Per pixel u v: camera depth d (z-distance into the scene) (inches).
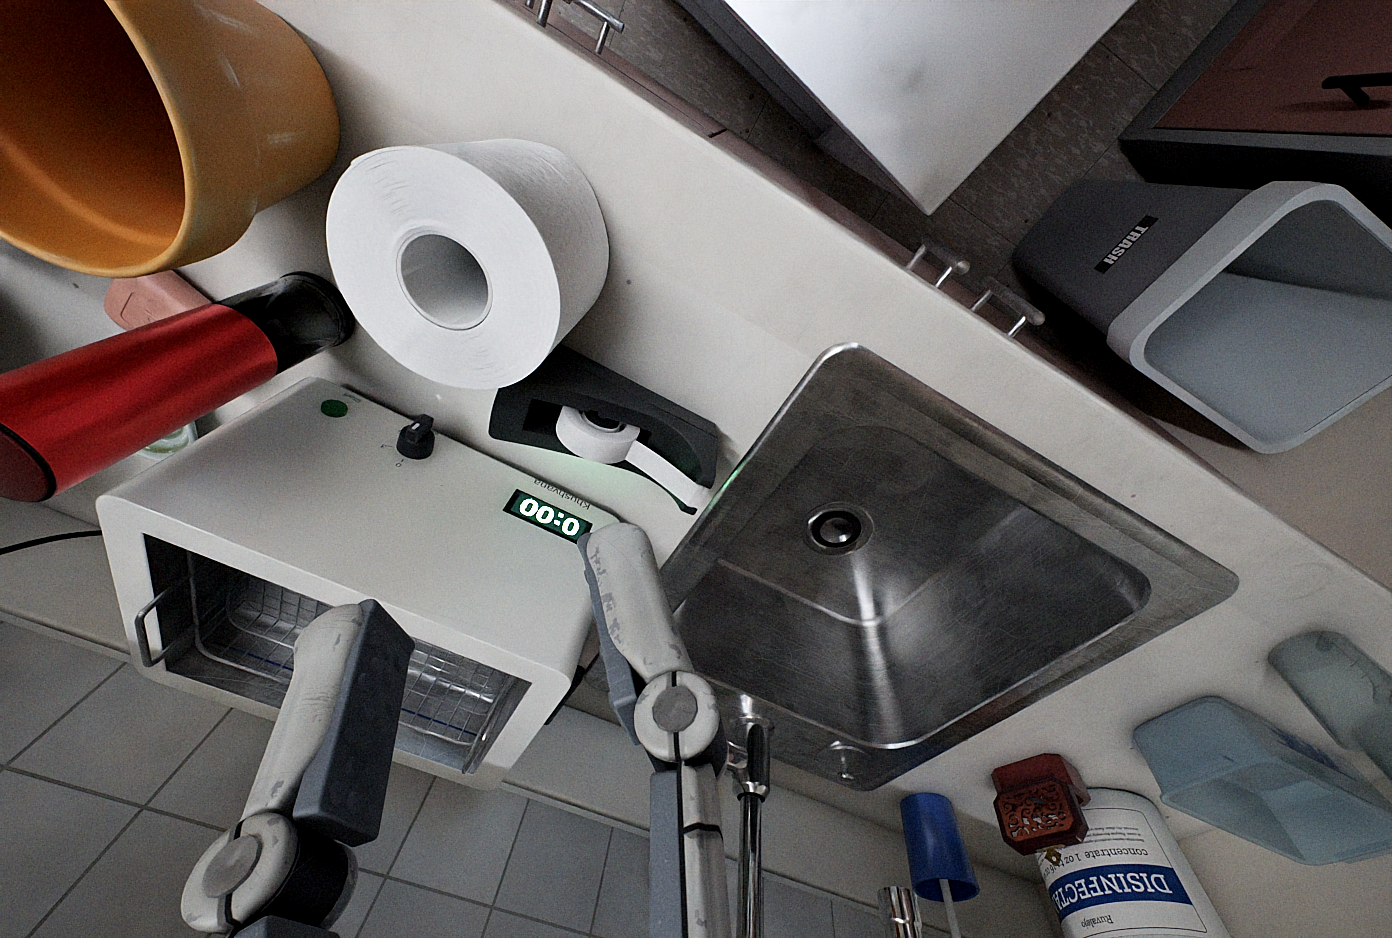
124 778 16.95
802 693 24.73
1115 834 23.04
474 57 11.00
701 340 14.06
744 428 15.49
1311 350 30.35
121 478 19.44
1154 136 34.34
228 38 8.78
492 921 18.83
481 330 10.32
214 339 11.08
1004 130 13.42
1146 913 20.83
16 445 8.10
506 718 14.83
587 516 16.63
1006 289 21.67
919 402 14.28
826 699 25.19
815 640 27.51
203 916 2.36
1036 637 20.92
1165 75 36.25
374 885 18.01
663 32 37.68
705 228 12.45
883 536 25.84
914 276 13.04
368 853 18.51
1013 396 14.07
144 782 17.10
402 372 15.58
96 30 10.00
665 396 15.14
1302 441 29.27
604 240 12.50
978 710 22.10
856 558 26.86
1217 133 29.81
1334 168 24.59
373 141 12.10
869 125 13.65
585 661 23.13
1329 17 26.77
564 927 19.70
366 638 3.49
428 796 20.51
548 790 22.32
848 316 13.29
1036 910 30.26
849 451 23.25
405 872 18.63
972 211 42.14
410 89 11.44
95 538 20.79
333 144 11.85
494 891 19.45
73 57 9.91
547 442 14.08
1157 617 18.01
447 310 10.72
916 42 12.61
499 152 10.00
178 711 18.72
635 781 24.35
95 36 10.04
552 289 9.70
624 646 3.12
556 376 13.22
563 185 10.92
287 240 13.64
